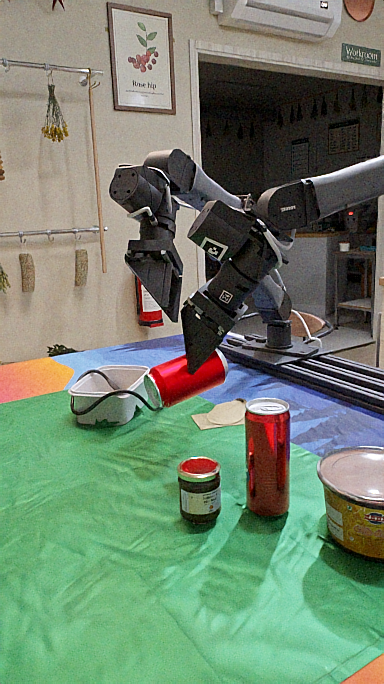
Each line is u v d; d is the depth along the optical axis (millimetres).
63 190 2944
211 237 704
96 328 3200
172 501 721
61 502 731
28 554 620
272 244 713
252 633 491
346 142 8612
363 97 7733
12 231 2834
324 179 717
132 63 3023
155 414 1037
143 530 658
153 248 819
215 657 466
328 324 2267
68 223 2992
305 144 9362
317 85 8764
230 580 562
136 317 3336
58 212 2950
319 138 9083
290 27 3426
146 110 3109
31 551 626
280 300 1244
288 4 3296
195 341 764
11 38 2666
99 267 3141
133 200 807
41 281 2967
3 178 2517
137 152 3144
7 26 2646
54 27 2768
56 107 2580
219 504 669
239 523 664
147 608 527
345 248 5124
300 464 810
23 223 2858
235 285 738
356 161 8278
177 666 458
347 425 949
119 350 1545
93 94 2941
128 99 3048
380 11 4016
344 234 6222
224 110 9187
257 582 558
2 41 2646
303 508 691
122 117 3055
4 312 2886
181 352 1494
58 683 447
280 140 9875
